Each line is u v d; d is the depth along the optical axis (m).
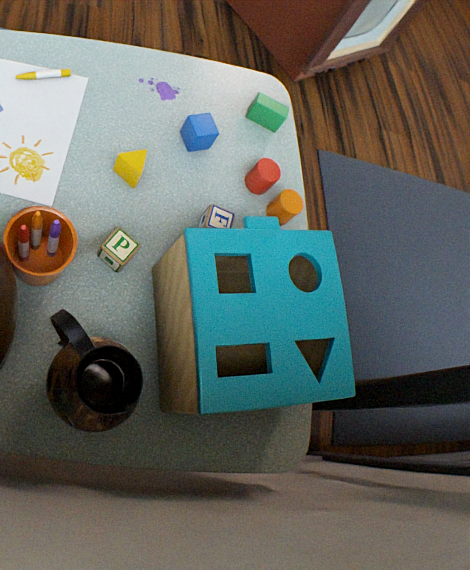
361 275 1.049
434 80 1.302
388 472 0.579
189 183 0.557
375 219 1.101
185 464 0.452
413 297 1.026
